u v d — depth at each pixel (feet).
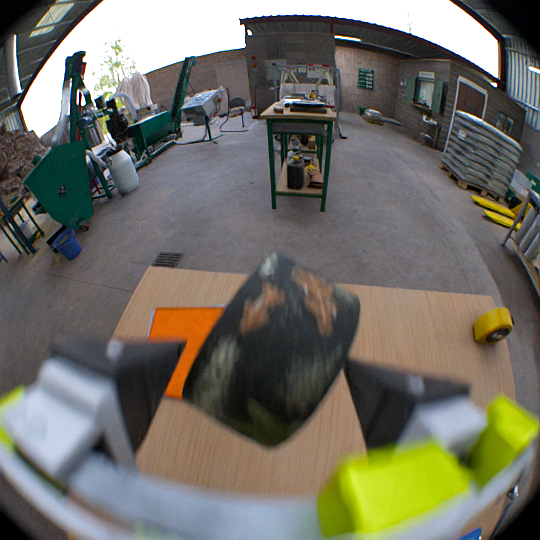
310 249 5.306
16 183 13.945
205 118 11.353
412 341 0.929
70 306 4.664
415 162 9.366
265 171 8.403
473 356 0.787
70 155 5.313
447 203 6.625
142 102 17.316
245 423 0.254
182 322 1.110
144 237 6.226
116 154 7.348
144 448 0.683
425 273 4.536
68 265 5.836
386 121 16.955
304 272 0.344
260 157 9.550
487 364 0.727
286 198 6.892
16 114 11.956
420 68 9.584
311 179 6.056
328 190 7.129
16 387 2.827
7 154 10.837
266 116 4.304
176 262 5.361
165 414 0.803
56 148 4.621
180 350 0.293
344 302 0.310
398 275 4.580
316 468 0.624
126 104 17.122
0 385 2.662
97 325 4.257
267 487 0.585
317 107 4.236
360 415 0.219
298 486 0.578
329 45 10.375
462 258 4.731
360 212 6.213
